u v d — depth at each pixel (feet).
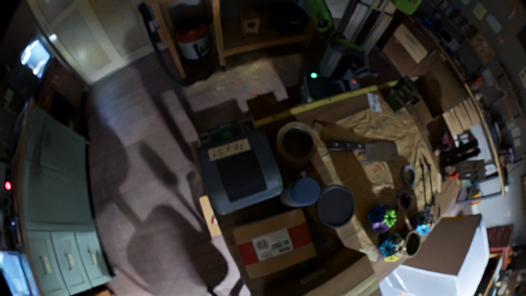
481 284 2.179
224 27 4.960
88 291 2.110
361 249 1.346
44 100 1.949
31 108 1.252
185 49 4.390
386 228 1.220
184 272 3.377
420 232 1.305
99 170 3.738
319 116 1.684
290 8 5.055
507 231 2.100
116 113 4.312
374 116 1.779
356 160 1.592
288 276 1.233
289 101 5.005
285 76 5.273
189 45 4.250
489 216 3.661
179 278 3.306
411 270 2.431
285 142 1.565
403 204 1.514
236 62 5.257
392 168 1.617
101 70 4.324
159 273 3.252
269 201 1.403
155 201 3.792
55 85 2.401
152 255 3.370
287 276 1.232
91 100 4.320
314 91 4.216
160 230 3.603
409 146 1.734
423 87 1.985
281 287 1.126
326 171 1.528
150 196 3.807
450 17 2.988
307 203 0.974
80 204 2.743
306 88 4.510
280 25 4.807
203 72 5.022
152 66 4.946
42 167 1.627
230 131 1.205
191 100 4.692
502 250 1.879
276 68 5.340
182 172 4.095
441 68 1.635
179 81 4.515
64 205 2.129
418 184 1.605
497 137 2.938
